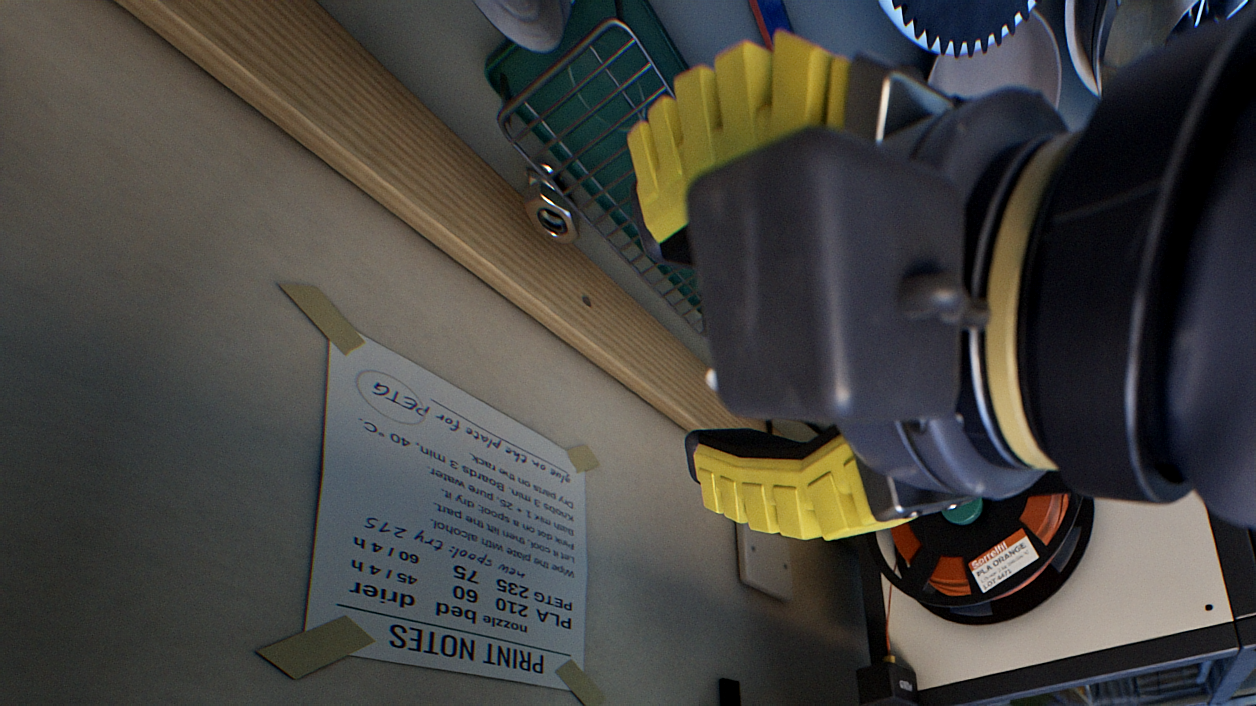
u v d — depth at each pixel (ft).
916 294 0.182
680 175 0.363
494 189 1.428
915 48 1.311
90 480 0.851
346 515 1.069
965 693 1.720
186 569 0.900
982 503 1.503
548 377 1.521
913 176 0.180
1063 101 1.440
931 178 0.186
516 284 1.422
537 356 1.505
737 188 0.181
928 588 1.823
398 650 1.097
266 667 0.946
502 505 1.328
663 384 1.825
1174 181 0.170
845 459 0.355
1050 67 1.273
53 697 0.790
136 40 1.019
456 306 1.344
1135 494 0.242
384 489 1.124
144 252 0.951
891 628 1.863
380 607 1.086
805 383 0.192
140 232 0.954
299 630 0.988
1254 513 0.195
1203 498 0.210
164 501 0.899
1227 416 0.186
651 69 1.292
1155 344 0.198
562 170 1.453
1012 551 1.447
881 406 0.201
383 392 1.165
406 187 1.245
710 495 0.486
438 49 1.253
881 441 0.291
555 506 1.450
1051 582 1.605
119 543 0.857
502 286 1.422
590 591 1.503
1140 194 0.173
